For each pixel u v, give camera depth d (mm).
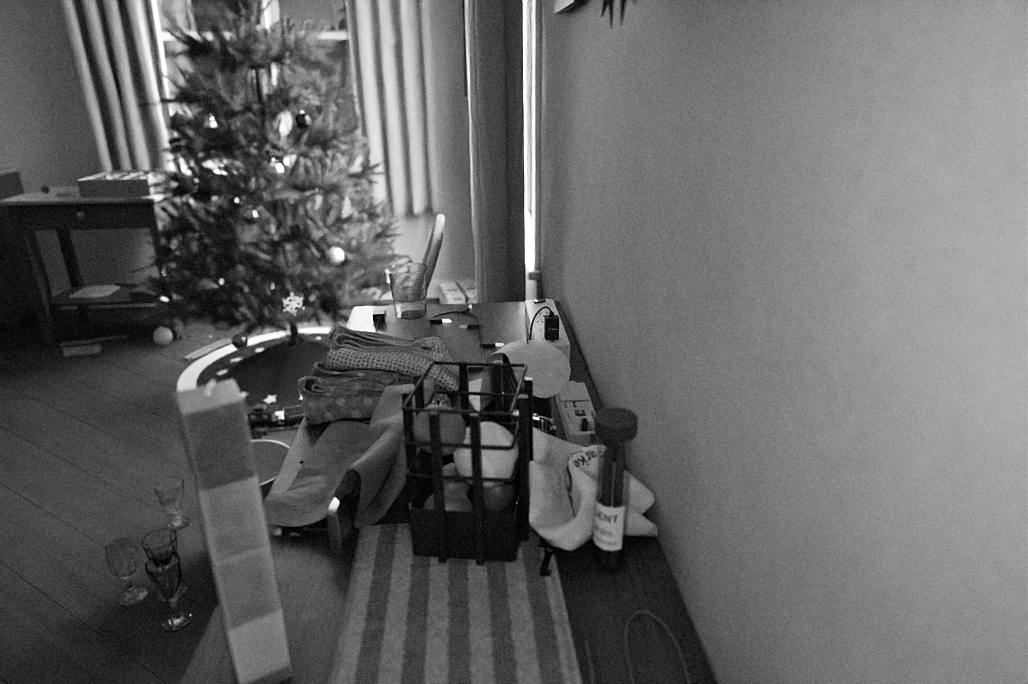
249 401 2778
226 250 2628
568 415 933
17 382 2975
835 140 351
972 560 264
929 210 281
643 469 783
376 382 983
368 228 2927
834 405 361
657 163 681
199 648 589
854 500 345
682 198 605
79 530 2012
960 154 263
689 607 627
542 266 1806
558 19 1343
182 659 1568
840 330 353
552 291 1603
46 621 1679
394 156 3577
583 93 1091
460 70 3598
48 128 3547
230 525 489
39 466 2340
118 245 3797
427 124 3548
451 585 655
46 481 2254
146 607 1721
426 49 3405
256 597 519
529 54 2404
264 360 2995
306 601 640
